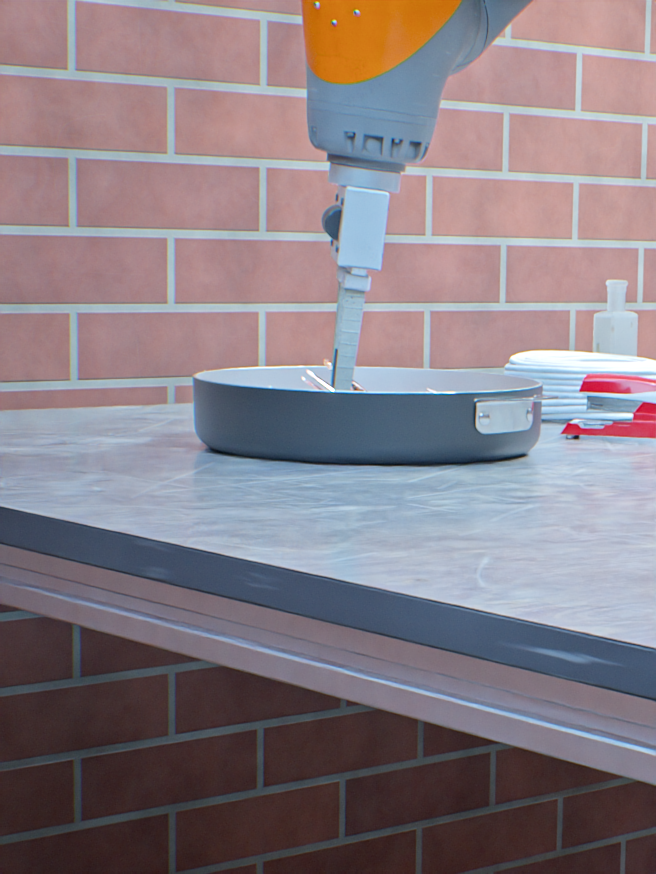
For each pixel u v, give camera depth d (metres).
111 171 2.199
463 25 1.725
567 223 2.638
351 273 1.724
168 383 2.277
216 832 2.392
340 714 2.492
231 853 2.410
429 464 1.717
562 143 2.616
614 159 2.679
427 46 1.701
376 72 1.692
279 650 1.233
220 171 2.288
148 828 2.330
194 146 2.263
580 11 2.609
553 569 1.220
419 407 1.691
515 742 1.092
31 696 2.212
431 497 1.518
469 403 1.713
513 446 1.760
